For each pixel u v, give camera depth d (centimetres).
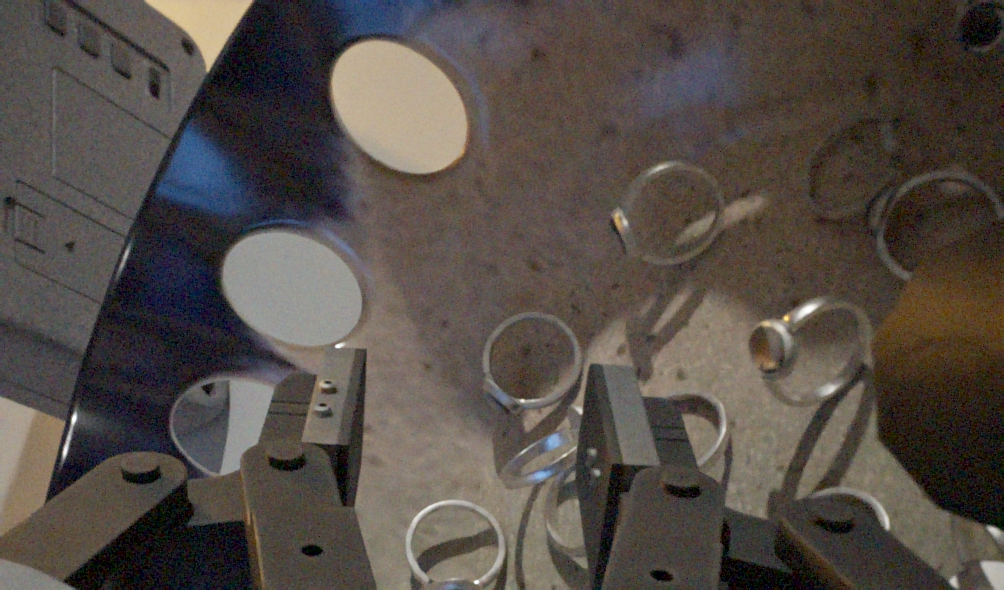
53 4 32.7
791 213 23.3
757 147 24.1
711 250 24.2
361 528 25.7
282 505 16.0
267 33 25.3
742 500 22.4
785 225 23.3
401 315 26.2
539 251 26.1
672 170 23.3
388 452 26.1
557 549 24.1
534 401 25.2
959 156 21.6
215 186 25.7
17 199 29.0
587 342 25.4
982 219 21.1
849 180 22.8
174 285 25.7
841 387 21.7
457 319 26.3
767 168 23.9
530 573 24.7
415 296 26.2
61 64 32.0
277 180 25.6
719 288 23.8
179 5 39.7
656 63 24.1
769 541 16.7
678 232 24.8
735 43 23.4
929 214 21.7
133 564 16.6
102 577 15.2
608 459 17.9
